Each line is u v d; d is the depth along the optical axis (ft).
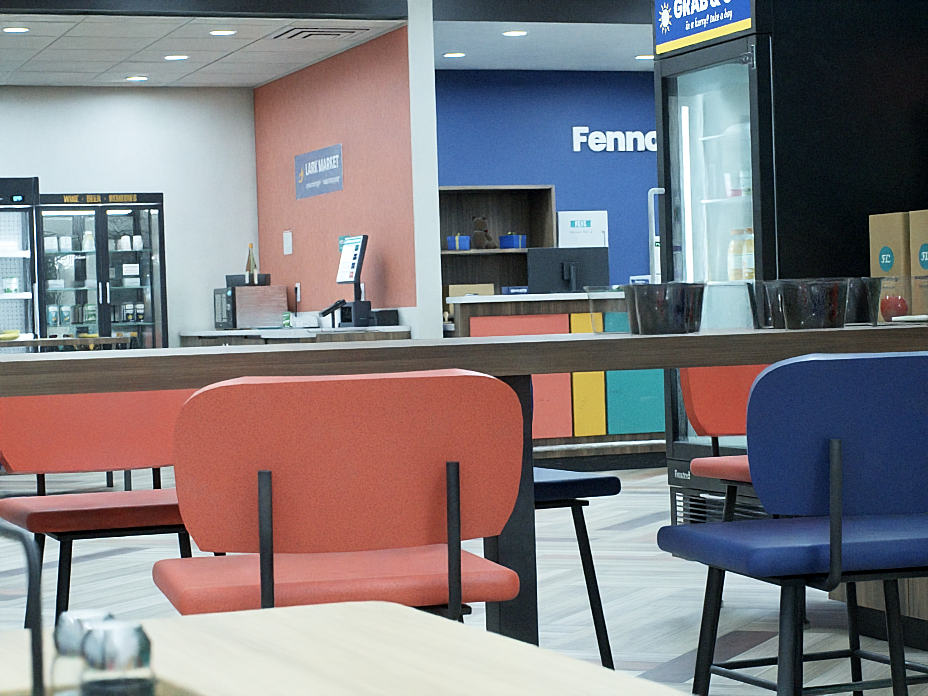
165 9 40.872
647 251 52.948
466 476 8.544
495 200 51.562
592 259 44.298
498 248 51.593
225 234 53.221
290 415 8.300
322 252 48.481
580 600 24.110
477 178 51.432
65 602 12.350
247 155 53.401
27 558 2.907
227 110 53.225
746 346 10.386
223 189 53.199
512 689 4.041
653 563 27.395
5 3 39.856
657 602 23.737
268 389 8.272
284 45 45.593
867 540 9.355
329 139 47.680
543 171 52.006
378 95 44.410
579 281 44.202
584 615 22.908
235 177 53.301
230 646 4.694
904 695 10.505
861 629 20.894
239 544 8.391
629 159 52.774
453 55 48.302
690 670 19.209
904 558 9.299
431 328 42.708
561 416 42.991
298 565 9.111
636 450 43.615
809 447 9.107
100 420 13.599
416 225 42.593
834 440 8.998
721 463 14.445
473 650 4.527
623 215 52.726
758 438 9.101
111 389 9.345
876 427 9.124
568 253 44.116
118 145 52.311
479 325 42.392
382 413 8.372
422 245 42.637
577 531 13.497
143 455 13.631
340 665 4.387
